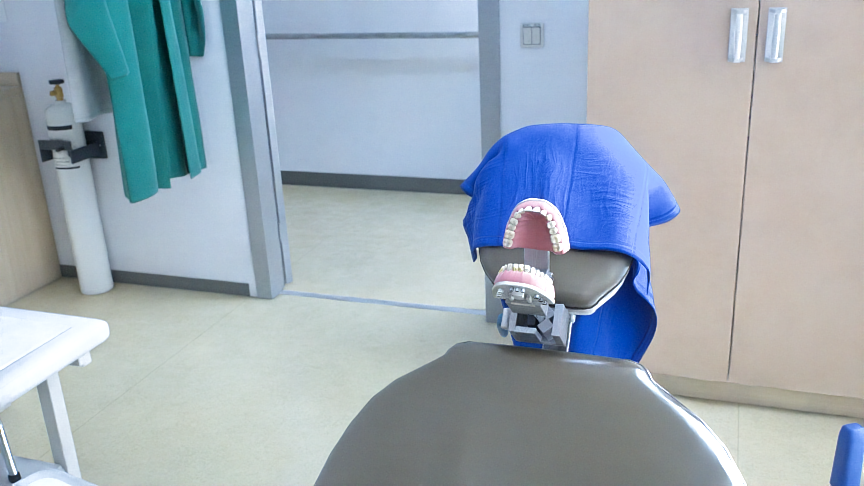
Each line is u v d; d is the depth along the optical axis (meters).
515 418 0.968
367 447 1.017
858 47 2.174
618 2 2.329
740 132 2.340
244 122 3.370
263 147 3.464
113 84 2.887
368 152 5.058
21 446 2.633
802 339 2.481
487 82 2.986
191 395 2.883
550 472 0.936
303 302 3.579
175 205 3.636
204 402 2.835
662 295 2.576
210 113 3.419
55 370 1.870
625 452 0.924
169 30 3.076
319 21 4.874
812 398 2.594
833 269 2.384
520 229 0.901
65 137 3.514
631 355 1.220
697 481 0.900
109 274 3.792
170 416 2.761
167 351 3.205
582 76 2.879
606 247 0.964
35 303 3.702
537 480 0.937
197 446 2.588
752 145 2.342
